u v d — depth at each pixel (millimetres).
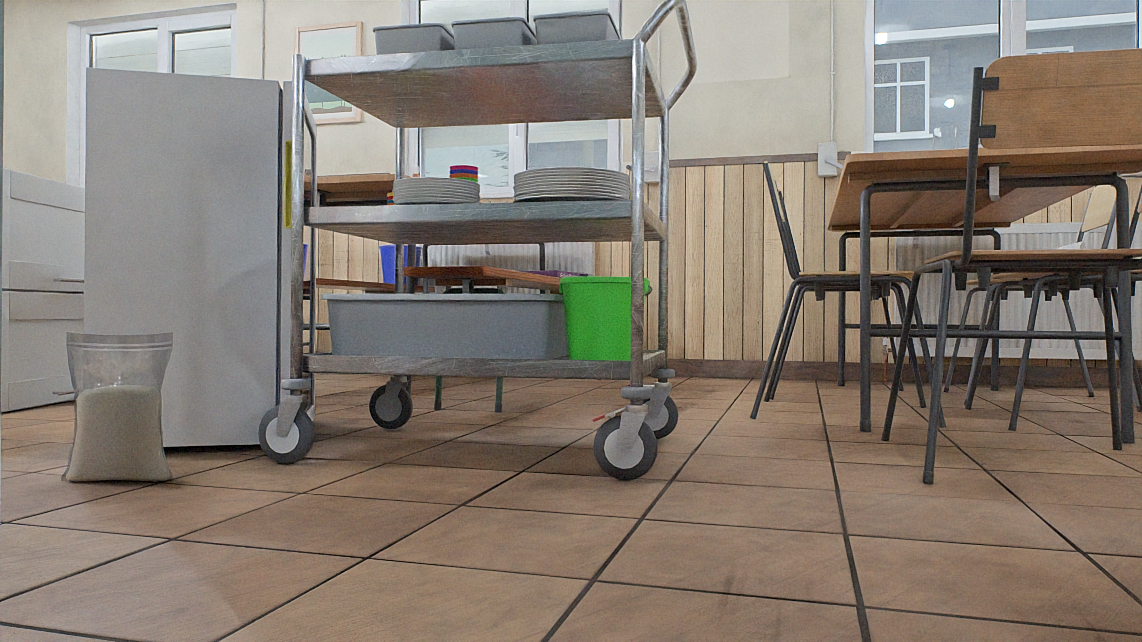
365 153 4682
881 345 3919
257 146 1864
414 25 1682
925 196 2502
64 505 1337
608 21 1621
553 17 1625
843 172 2272
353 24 4680
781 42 4054
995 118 1574
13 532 1173
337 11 4736
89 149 1783
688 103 4178
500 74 1697
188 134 1830
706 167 4152
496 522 1246
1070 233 3614
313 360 1718
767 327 4065
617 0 4357
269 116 1870
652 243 4225
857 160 2098
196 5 5004
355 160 4699
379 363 1687
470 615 861
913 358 2816
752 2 4093
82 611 868
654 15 1550
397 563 1039
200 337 1835
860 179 2256
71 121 5308
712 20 4147
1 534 1162
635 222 1555
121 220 1798
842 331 3642
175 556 1065
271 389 1870
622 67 1644
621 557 1072
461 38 1668
